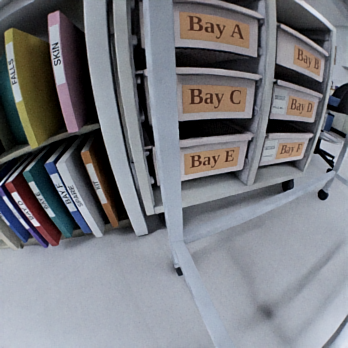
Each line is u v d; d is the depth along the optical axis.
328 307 0.307
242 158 0.533
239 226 0.637
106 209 0.507
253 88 0.379
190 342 0.317
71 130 0.314
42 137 0.298
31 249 0.524
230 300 0.409
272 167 0.711
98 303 0.397
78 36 0.254
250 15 0.224
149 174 0.494
